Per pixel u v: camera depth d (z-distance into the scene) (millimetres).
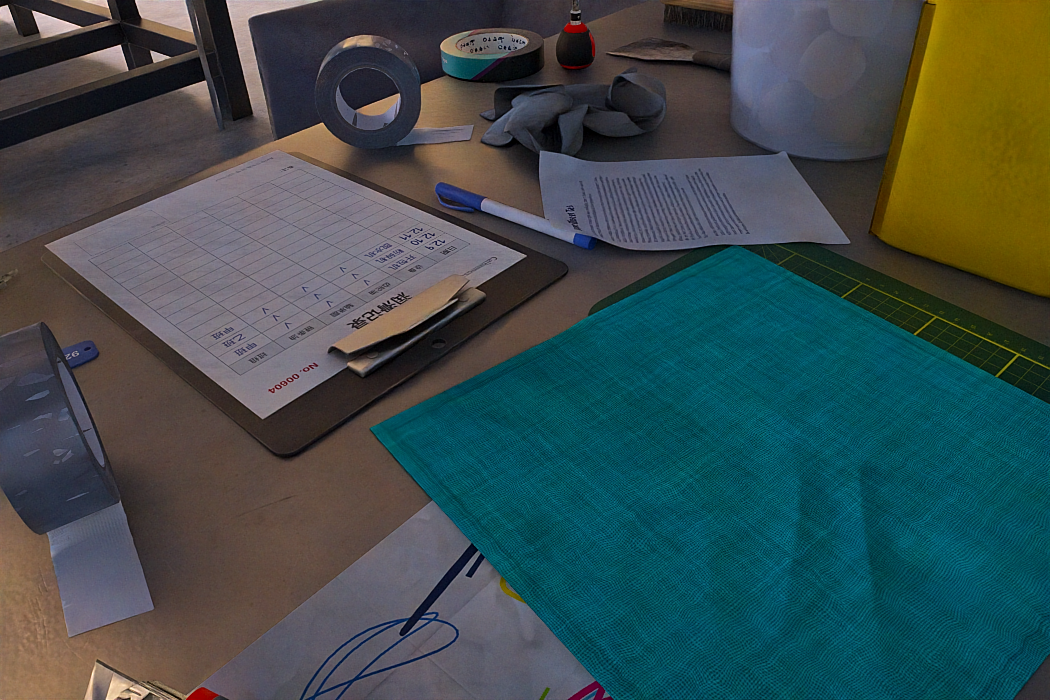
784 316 467
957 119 460
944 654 294
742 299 483
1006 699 278
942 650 295
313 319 483
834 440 384
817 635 303
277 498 373
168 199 625
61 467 318
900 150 496
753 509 355
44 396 315
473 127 726
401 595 327
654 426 401
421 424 409
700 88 787
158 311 497
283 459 394
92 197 2601
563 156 644
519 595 325
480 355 455
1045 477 359
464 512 360
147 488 381
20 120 2507
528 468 381
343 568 340
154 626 319
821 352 439
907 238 518
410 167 662
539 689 292
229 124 3068
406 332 460
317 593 329
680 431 397
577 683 293
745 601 317
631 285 502
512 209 572
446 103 778
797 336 452
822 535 342
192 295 511
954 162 474
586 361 445
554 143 674
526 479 375
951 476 362
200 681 299
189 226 587
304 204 607
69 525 360
